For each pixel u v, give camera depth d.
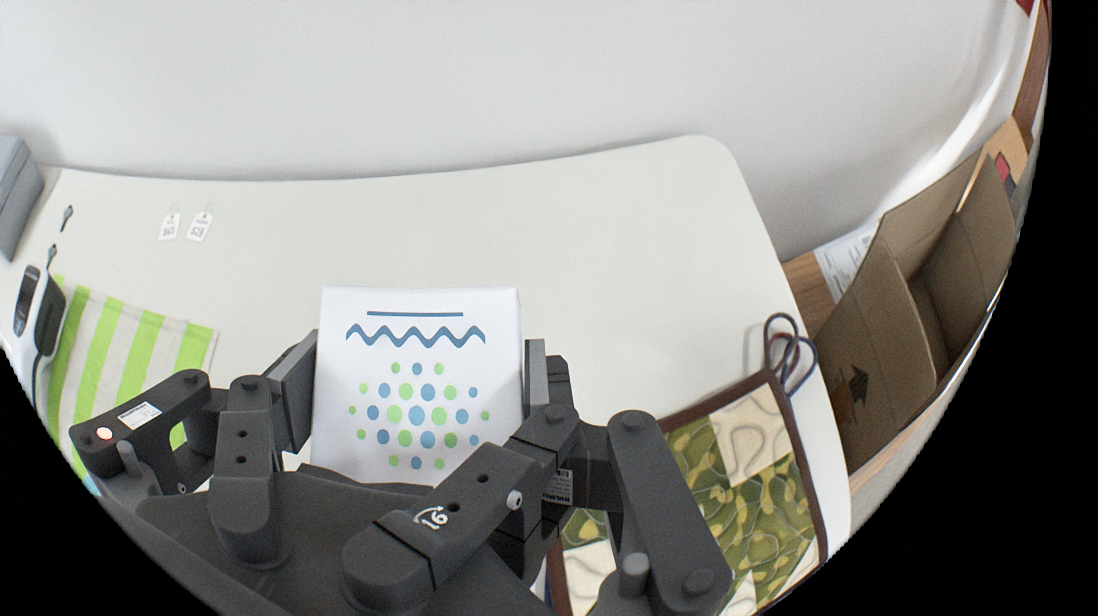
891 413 0.260
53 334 0.259
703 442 0.221
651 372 0.283
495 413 0.109
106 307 0.326
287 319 0.344
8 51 0.413
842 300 0.422
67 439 0.171
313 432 0.106
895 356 0.288
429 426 0.108
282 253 0.397
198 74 0.426
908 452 0.395
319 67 0.423
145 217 0.428
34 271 0.277
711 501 0.188
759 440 0.208
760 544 0.148
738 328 0.291
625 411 0.088
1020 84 0.547
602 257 0.366
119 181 0.471
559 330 0.322
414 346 0.122
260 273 0.380
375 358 0.120
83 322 0.303
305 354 0.118
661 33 0.417
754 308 0.299
